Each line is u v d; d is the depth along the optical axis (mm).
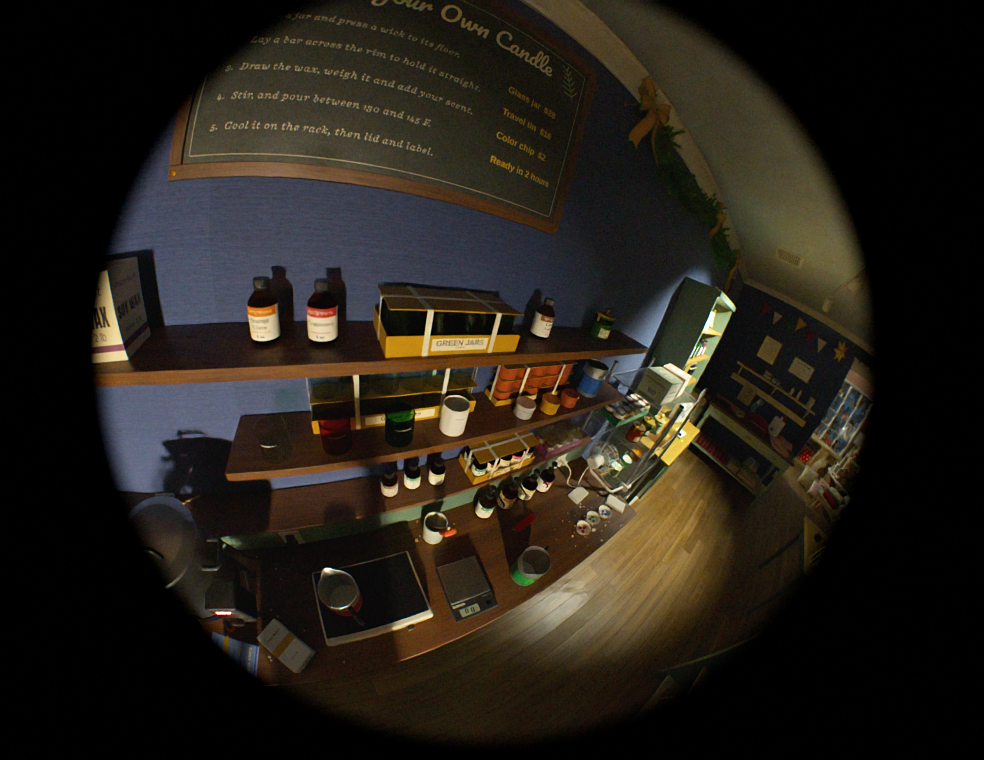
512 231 682
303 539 651
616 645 998
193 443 463
